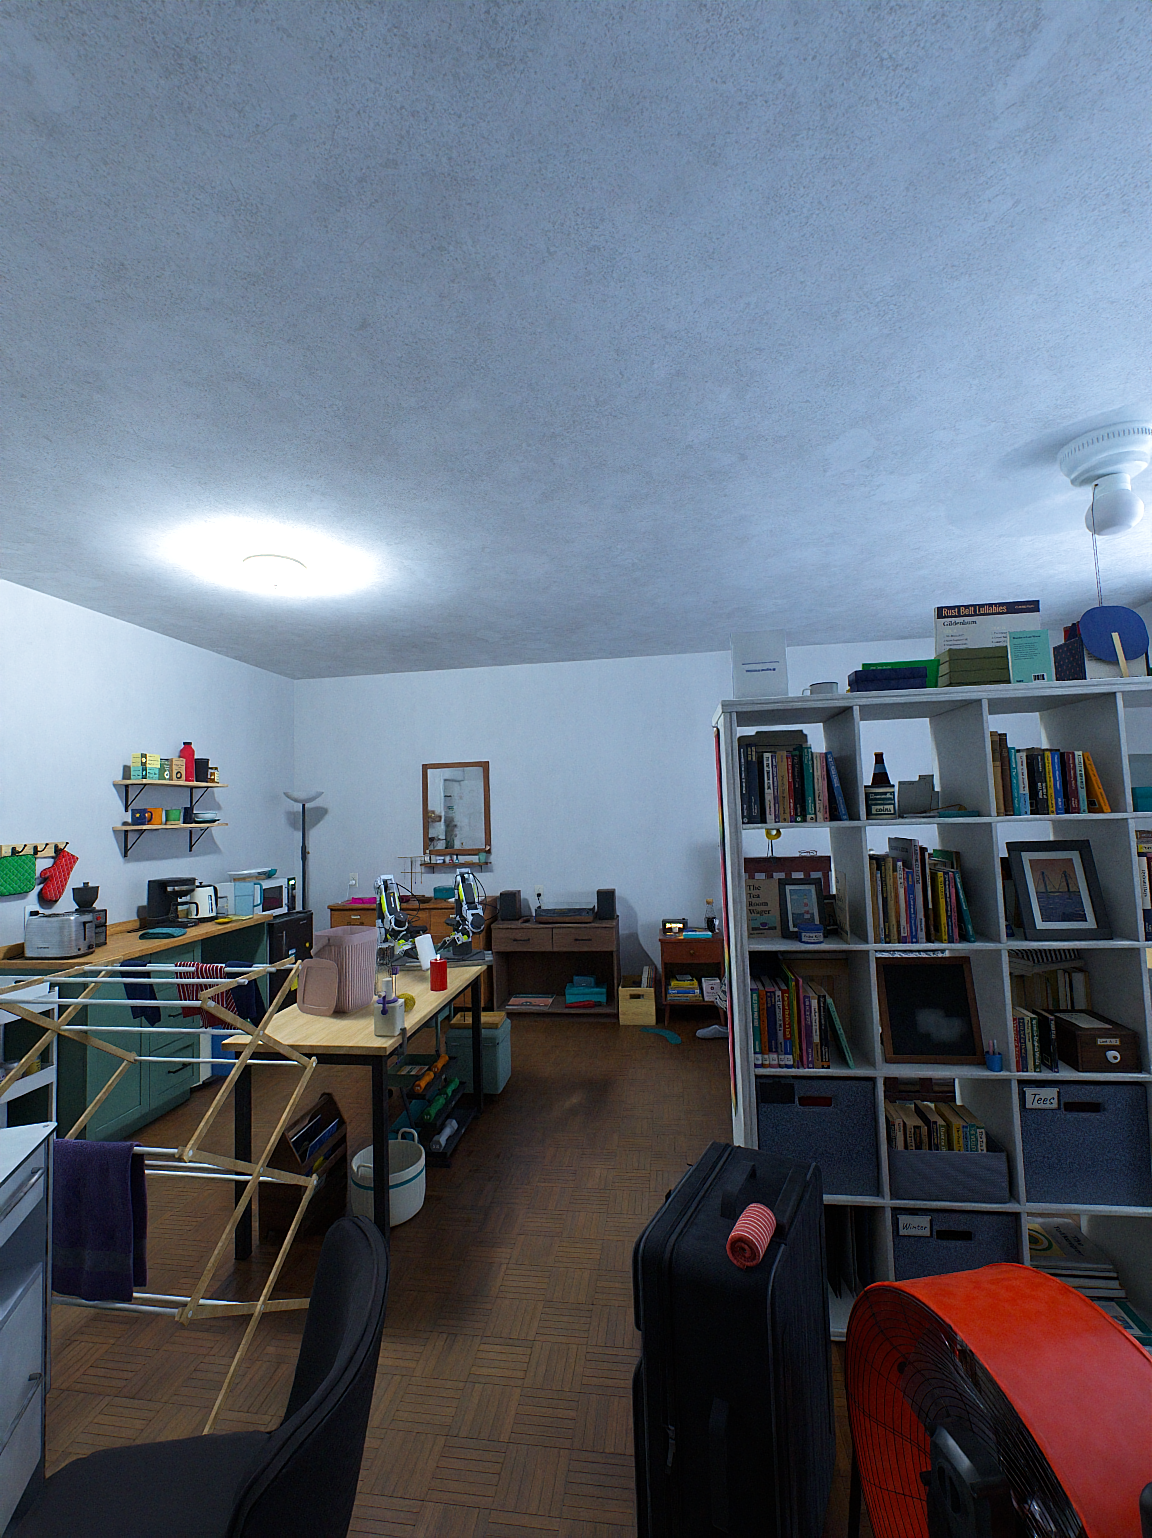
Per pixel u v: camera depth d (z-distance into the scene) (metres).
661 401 1.913
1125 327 1.656
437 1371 1.731
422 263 1.403
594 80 1.057
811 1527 1.205
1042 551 3.173
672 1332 1.175
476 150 1.165
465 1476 1.448
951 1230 1.808
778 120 1.129
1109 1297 1.807
